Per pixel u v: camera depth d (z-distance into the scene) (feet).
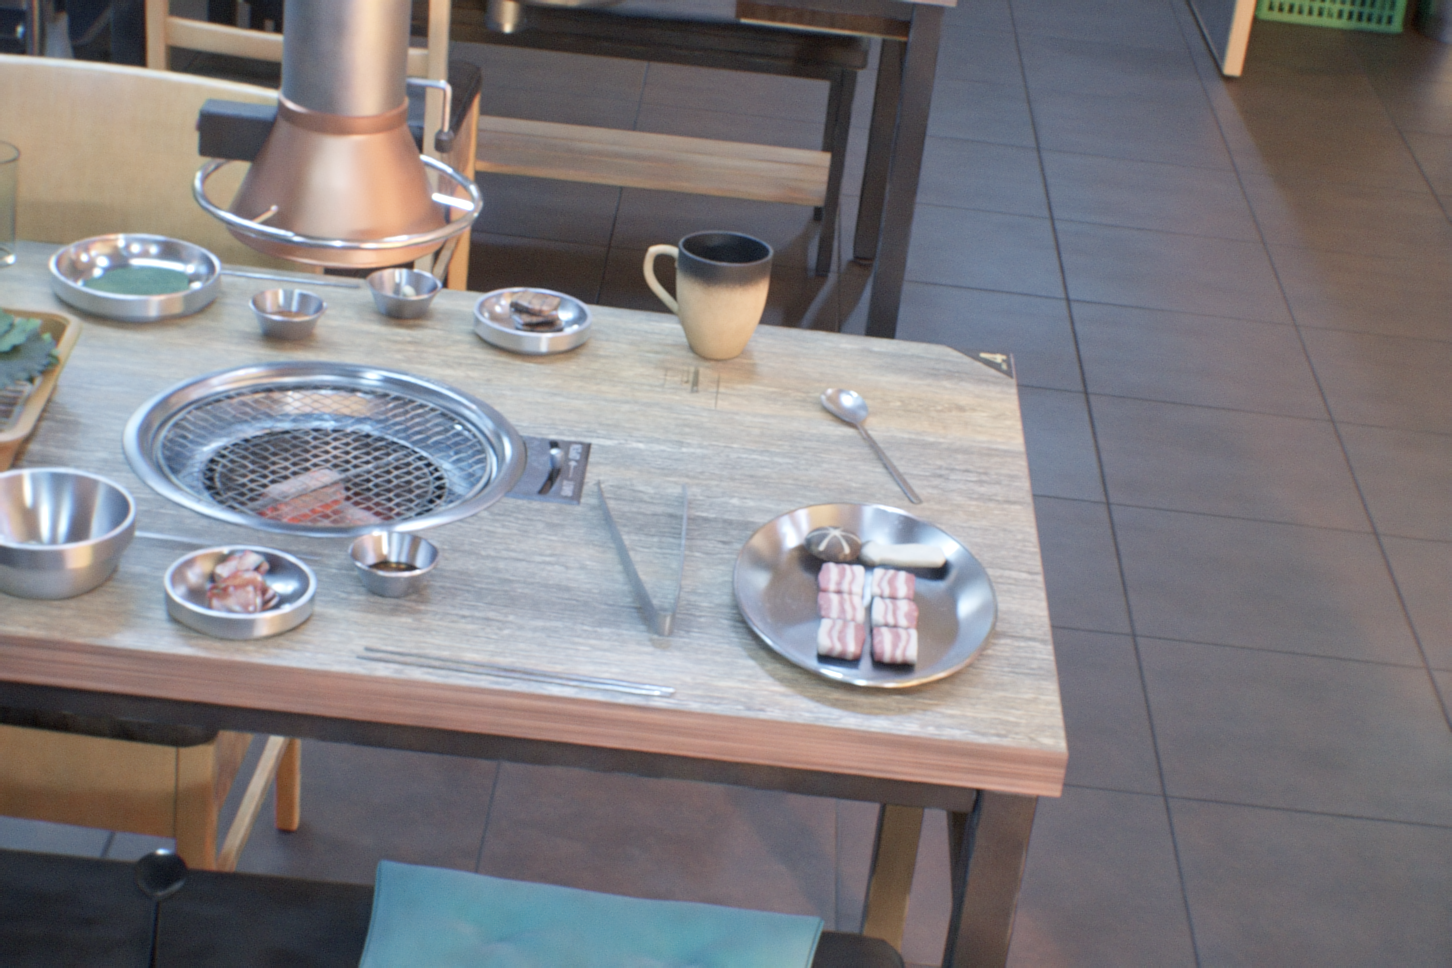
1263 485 13.606
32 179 9.022
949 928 6.916
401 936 6.945
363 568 6.785
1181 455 13.821
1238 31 19.623
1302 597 12.557
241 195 7.158
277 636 6.617
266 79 13.304
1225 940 10.018
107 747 8.246
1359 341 15.487
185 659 6.500
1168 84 19.532
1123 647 11.939
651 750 6.573
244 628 6.537
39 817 8.378
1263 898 10.294
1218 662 11.912
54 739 8.246
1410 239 17.133
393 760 10.484
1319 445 14.123
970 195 16.963
